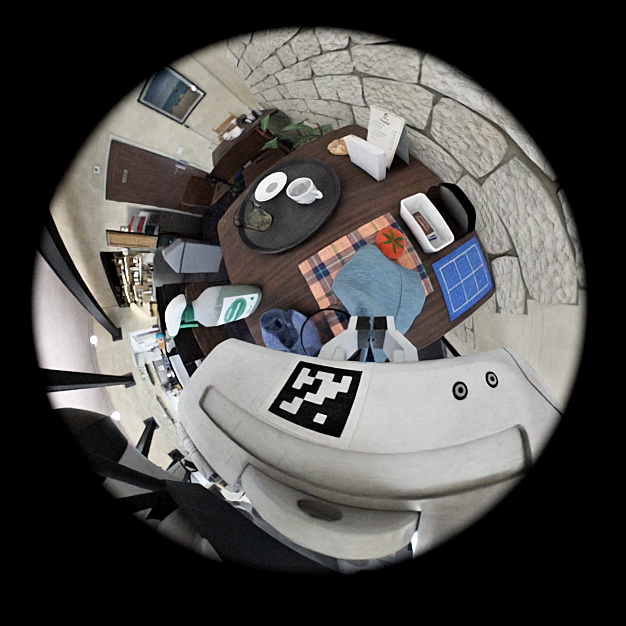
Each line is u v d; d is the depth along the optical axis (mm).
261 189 310
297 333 331
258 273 358
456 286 168
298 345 306
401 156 143
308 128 224
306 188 253
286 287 328
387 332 73
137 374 1183
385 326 78
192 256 1128
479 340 234
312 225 278
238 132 331
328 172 237
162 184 598
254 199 336
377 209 221
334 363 55
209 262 1397
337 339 79
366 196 223
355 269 192
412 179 161
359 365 51
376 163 145
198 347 1111
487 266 111
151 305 866
